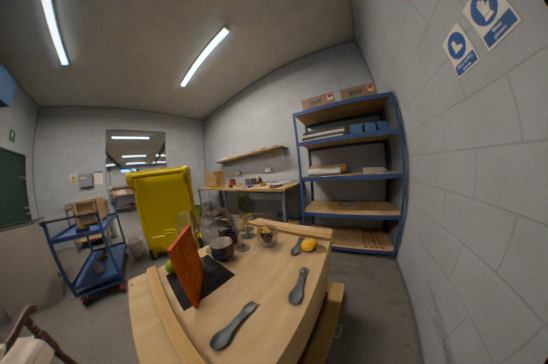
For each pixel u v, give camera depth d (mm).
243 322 189
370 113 1224
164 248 1262
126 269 877
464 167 178
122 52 619
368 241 1153
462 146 175
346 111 1251
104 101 1182
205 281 318
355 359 211
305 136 1386
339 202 1598
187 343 109
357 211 1165
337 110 1244
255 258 447
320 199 1830
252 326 179
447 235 257
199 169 3650
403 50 331
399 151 903
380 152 1247
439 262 261
